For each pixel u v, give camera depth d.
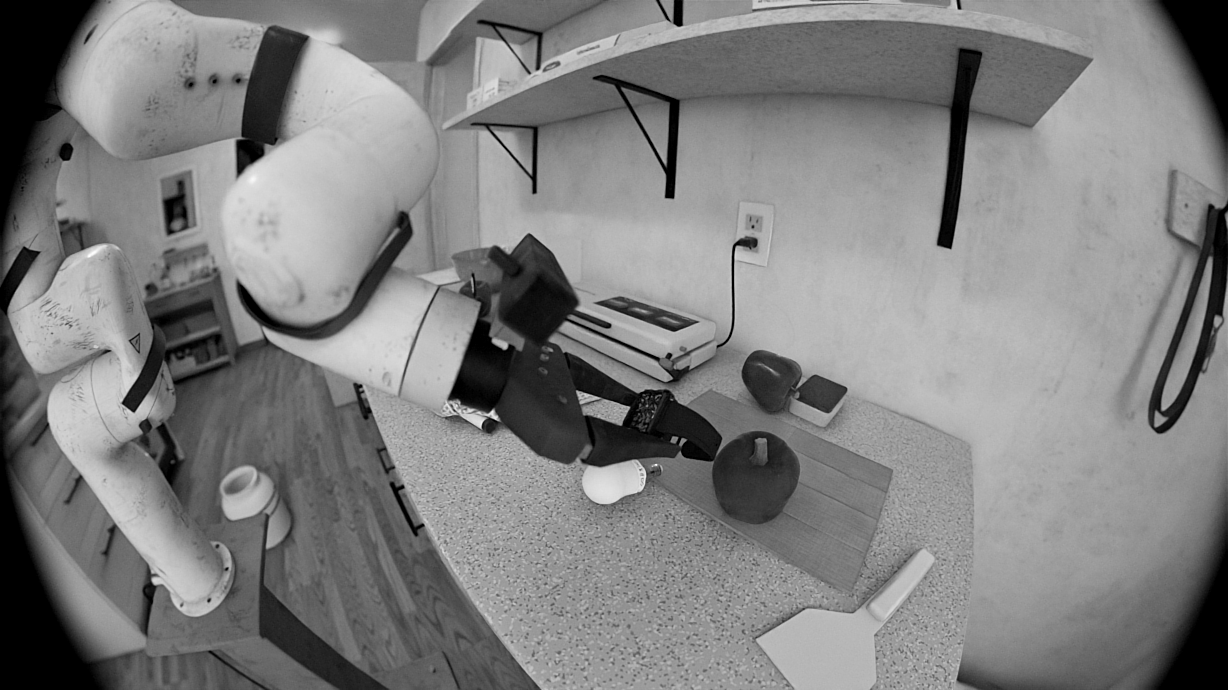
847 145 0.459
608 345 0.641
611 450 0.206
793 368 0.471
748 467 0.292
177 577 0.145
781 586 0.253
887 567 0.251
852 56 0.291
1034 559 0.316
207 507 0.895
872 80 0.339
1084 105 0.160
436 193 1.929
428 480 0.348
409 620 0.837
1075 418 0.272
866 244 0.489
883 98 0.390
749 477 0.282
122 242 1.050
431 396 0.186
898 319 0.481
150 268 1.376
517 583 0.253
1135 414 0.181
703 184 0.667
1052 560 0.286
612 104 0.704
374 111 0.128
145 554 0.115
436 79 1.632
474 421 0.438
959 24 0.148
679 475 0.383
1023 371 0.339
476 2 0.617
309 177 0.091
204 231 1.767
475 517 0.313
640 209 0.795
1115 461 0.208
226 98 0.089
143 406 0.139
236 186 0.074
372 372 0.170
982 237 0.352
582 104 0.705
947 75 0.241
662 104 0.670
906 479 0.358
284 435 1.516
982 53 0.166
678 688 0.178
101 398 0.094
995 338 0.368
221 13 0.589
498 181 1.205
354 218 0.112
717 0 0.498
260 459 1.297
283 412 1.702
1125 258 0.177
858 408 0.514
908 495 0.333
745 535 0.305
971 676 0.380
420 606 0.896
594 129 0.821
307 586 0.813
